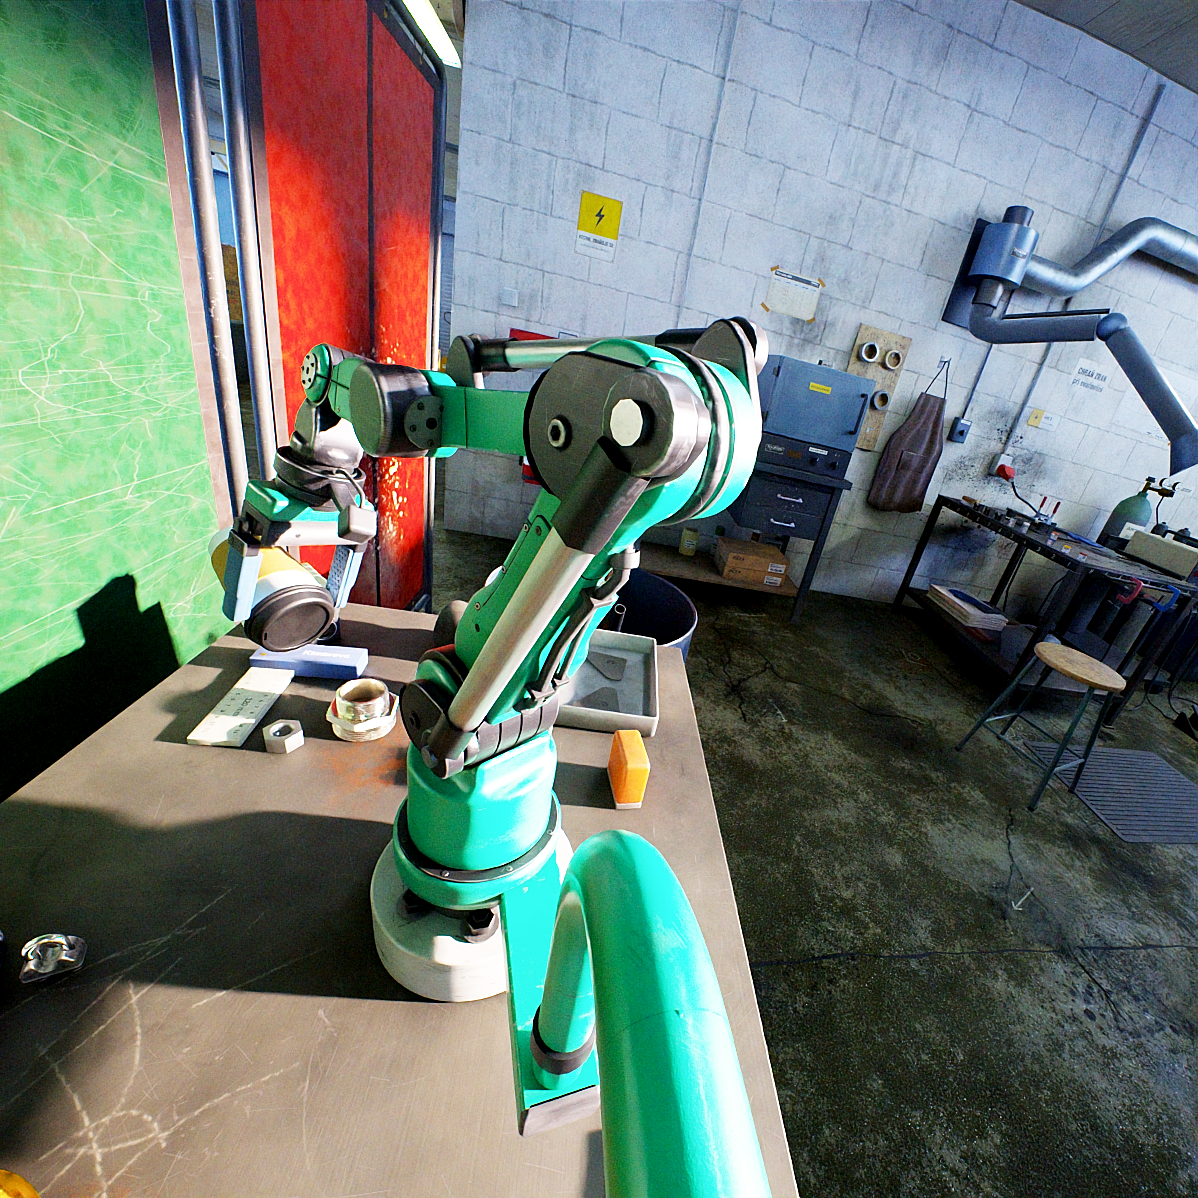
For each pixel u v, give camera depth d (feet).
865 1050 3.615
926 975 4.231
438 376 0.993
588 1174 0.925
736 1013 1.237
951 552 12.214
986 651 9.380
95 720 2.099
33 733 1.841
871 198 8.821
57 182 1.640
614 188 8.342
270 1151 0.855
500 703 0.874
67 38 1.588
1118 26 7.758
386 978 1.134
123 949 1.056
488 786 0.991
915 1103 3.376
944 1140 3.218
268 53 2.471
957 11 7.783
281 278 2.884
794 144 8.350
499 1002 1.146
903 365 10.167
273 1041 0.988
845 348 9.901
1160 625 13.223
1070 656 6.662
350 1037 1.024
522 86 7.616
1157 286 10.018
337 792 1.531
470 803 0.971
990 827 6.082
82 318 1.802
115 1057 0.908
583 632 0.798
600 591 0.704
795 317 9.548
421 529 5.891
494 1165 0.908
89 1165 0.789
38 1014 0.931
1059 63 8.221
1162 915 5.379
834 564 11.981
